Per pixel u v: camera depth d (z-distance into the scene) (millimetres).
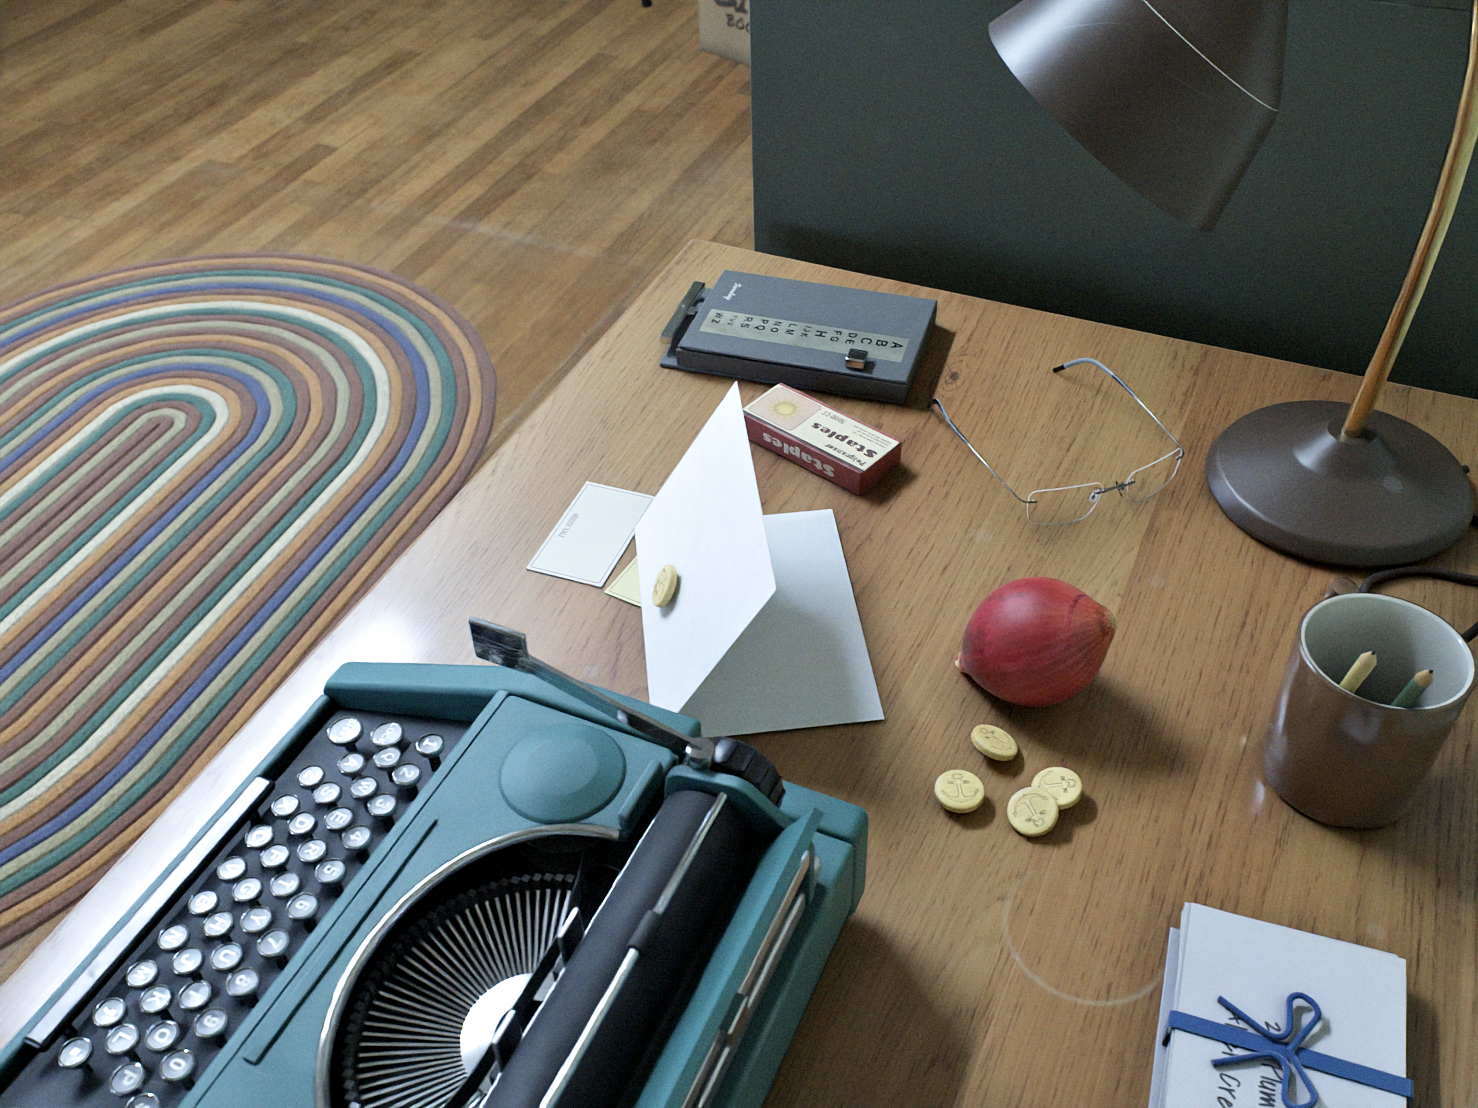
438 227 2714
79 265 2642
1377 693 730
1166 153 657
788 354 992
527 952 587
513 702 650
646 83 3174
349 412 2270
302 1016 535
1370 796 683
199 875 643
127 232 2730
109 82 3249
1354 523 841
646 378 1013
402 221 2735
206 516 2084
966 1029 631
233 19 3511
